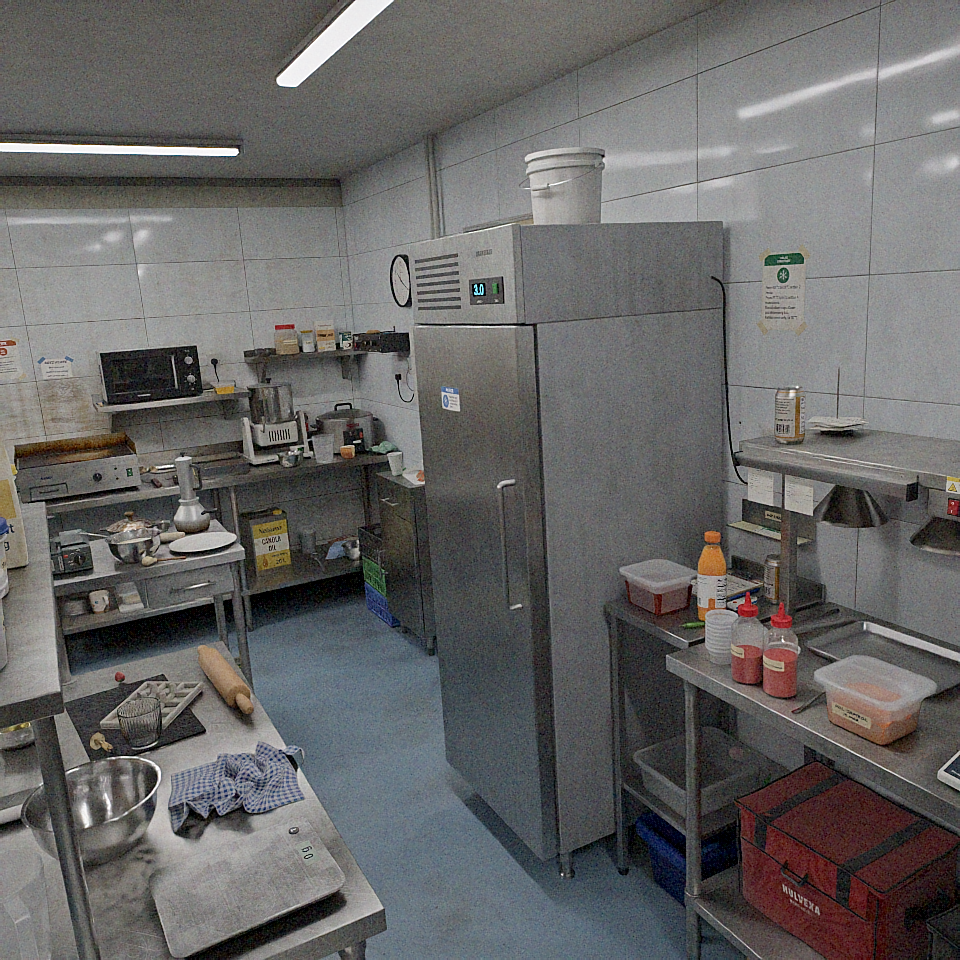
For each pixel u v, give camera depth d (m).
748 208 2.318
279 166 4.493
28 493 4.028
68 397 4.590
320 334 5.084
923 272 1.900
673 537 2.481
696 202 2.490
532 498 2.216
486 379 2.284
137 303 4.676
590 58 2.762
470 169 3.660
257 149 3.975
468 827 2.835
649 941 2.294
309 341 5.011
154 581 3.006
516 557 2.294
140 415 4.782
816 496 2.267
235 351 4.974
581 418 2.248
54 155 3.812
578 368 2.216
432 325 2.556
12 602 1.283
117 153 3.545
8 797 1.571
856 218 2.026
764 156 2.241
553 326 2.156
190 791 1.543
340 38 2.196
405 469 4.360
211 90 2.863
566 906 2.443
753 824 2.007
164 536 3.248
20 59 2.396
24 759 1.712
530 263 2.092
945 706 1.692
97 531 4.778
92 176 4.436
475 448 2.410
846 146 2.020
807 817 1.978
